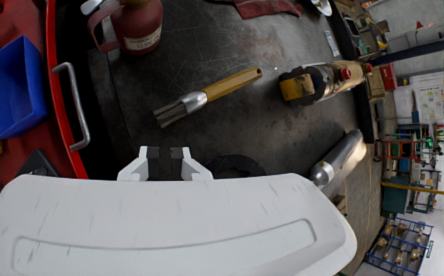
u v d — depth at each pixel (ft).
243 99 1.104
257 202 0.283
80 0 0.810
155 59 0.873
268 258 0.199
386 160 10.993
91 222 0.170
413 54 1.172
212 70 1.015
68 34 0.909
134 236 0.178
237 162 1.038
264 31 1.186
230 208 0.260
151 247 0.173
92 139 1.153
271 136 1.199
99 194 0.211
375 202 10.140
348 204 7.741
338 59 1.650
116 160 1.240
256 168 1.095
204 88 0.926
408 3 6.948
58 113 0.600
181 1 0.915
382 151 10.297
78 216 0.168
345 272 8.962
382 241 10.668
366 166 8.670
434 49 0.884
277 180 0.348
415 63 9.177
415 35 1.062
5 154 0.495
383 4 9.212
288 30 1.300
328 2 1.467
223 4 1.040
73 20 0.870
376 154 9.219
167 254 0.177
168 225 0.207
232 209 0.259
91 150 1.150
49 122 0.647
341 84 0.988
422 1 5.602
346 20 2.685
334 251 0.178
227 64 1.056
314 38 1.460
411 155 7.761
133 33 0.613
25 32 0.499
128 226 0.187
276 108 1.219
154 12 0.585
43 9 0.528
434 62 7.303
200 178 0.340
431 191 6.230
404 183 9.026
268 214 0.263
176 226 0.209
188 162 0.381
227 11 1.054
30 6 0.472
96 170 1.165
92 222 0.170
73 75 0.636
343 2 8.241
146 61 0.853
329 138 1.511
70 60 1.029
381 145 10.131
